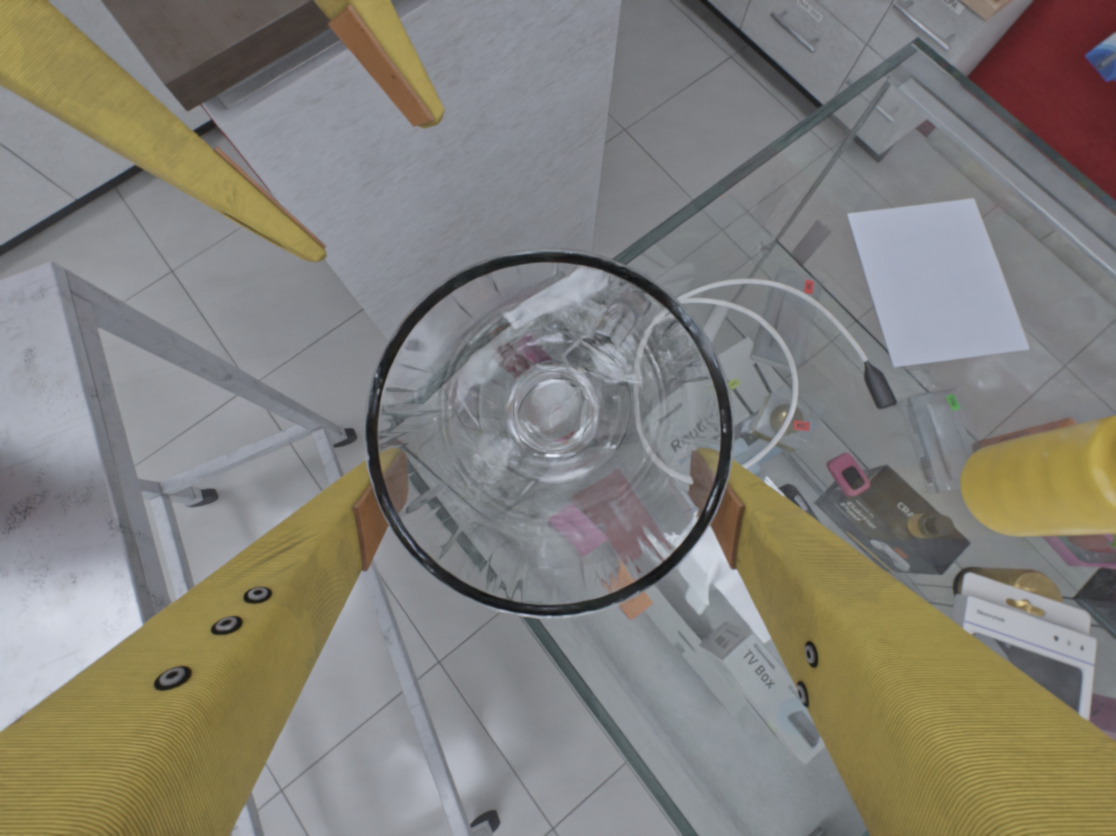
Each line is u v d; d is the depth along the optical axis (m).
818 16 1.430
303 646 0.083
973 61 1.363
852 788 0.067
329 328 1.511
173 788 0.054
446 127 0.757
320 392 1.466
